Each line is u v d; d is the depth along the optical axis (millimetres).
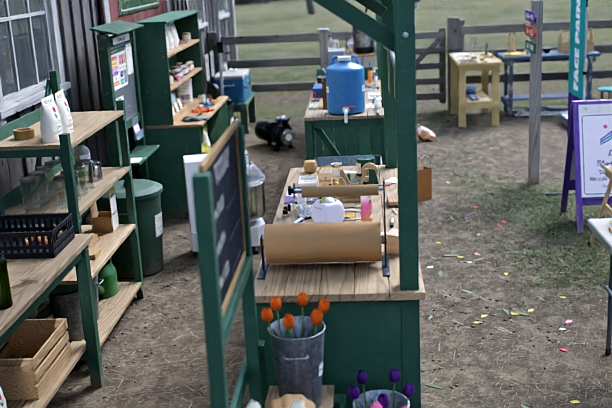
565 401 4139
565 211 7070
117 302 5334
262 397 3200
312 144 5880
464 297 5434
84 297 4384
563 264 5906
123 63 6636
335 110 5849
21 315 3548
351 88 5789
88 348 4458
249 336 2979
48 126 4436
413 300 3220
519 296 5414
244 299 2944
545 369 4462
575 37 7574
